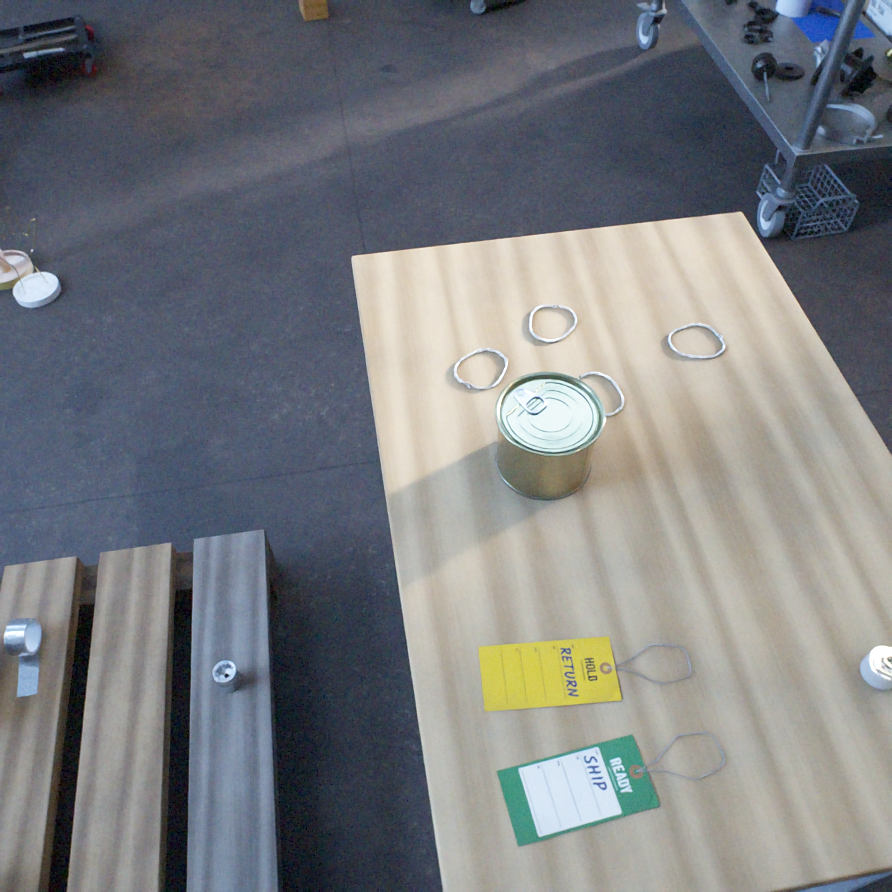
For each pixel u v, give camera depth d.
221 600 1.541
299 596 1.698
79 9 3.059
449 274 1.053
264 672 1.455
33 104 2.861
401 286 1.040
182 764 1.494
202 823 1.303
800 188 2.524
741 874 0.630
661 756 0.685
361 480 1.874
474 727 0.702
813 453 0.875
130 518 1.817
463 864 0.637
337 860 1.395
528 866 0.636
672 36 3.108
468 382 0.940
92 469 1.899
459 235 2.399
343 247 2.371
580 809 0.660
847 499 0.839
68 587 1.560
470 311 1.011
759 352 0.965
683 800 0.664
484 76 2.940
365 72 2.965
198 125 2.766
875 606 0.766
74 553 1.764
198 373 2.078
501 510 0.835
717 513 0.830
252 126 2.759
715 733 0.696
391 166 2.611
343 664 1.608
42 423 1.984
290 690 1.577
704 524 0.822
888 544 0.806
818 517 0.826
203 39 3.128
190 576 1.615
